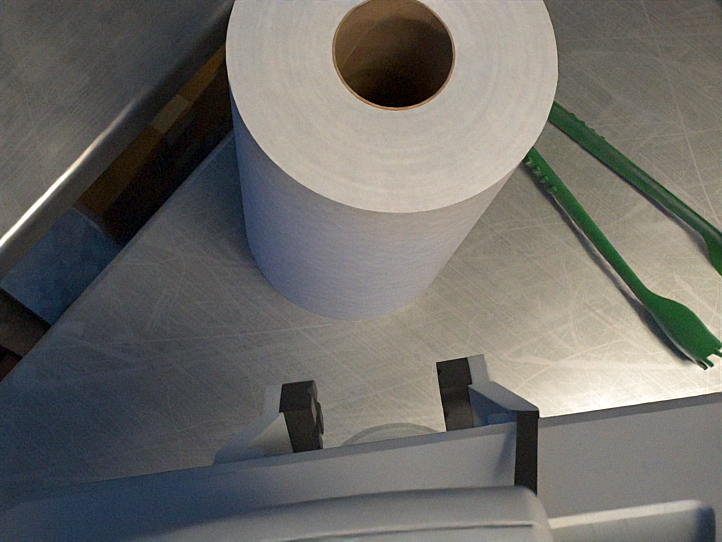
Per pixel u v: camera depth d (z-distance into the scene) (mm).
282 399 292
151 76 606
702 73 638
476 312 591
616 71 633
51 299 1218
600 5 642
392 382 578
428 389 579
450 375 289
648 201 616
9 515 249
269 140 362
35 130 593
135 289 577
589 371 589
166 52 611
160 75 608
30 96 597
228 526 127
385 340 583
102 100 600
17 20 607
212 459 560
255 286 583
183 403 565
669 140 626
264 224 464
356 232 391
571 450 236
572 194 613
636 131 625
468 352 585
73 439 556
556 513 219
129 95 603
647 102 630
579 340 593
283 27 372
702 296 605
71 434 556
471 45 377
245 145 388
